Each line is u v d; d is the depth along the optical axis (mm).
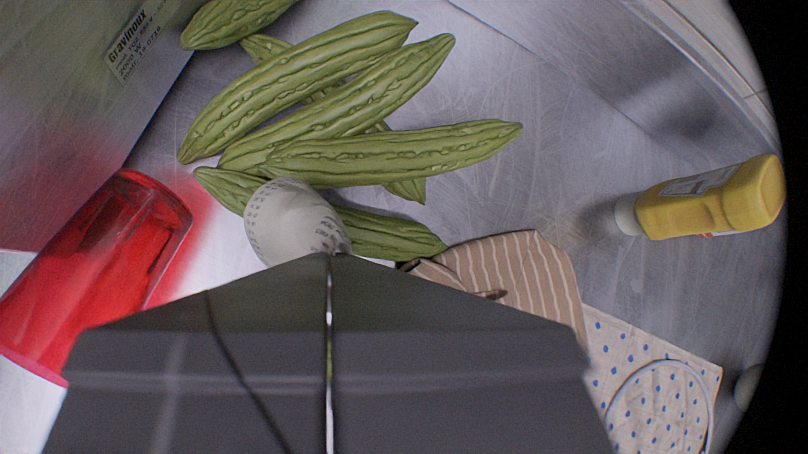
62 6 144
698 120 332
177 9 232
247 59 312
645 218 312
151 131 291
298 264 94
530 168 348
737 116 299
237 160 271
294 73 252
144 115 263
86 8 158
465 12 358
